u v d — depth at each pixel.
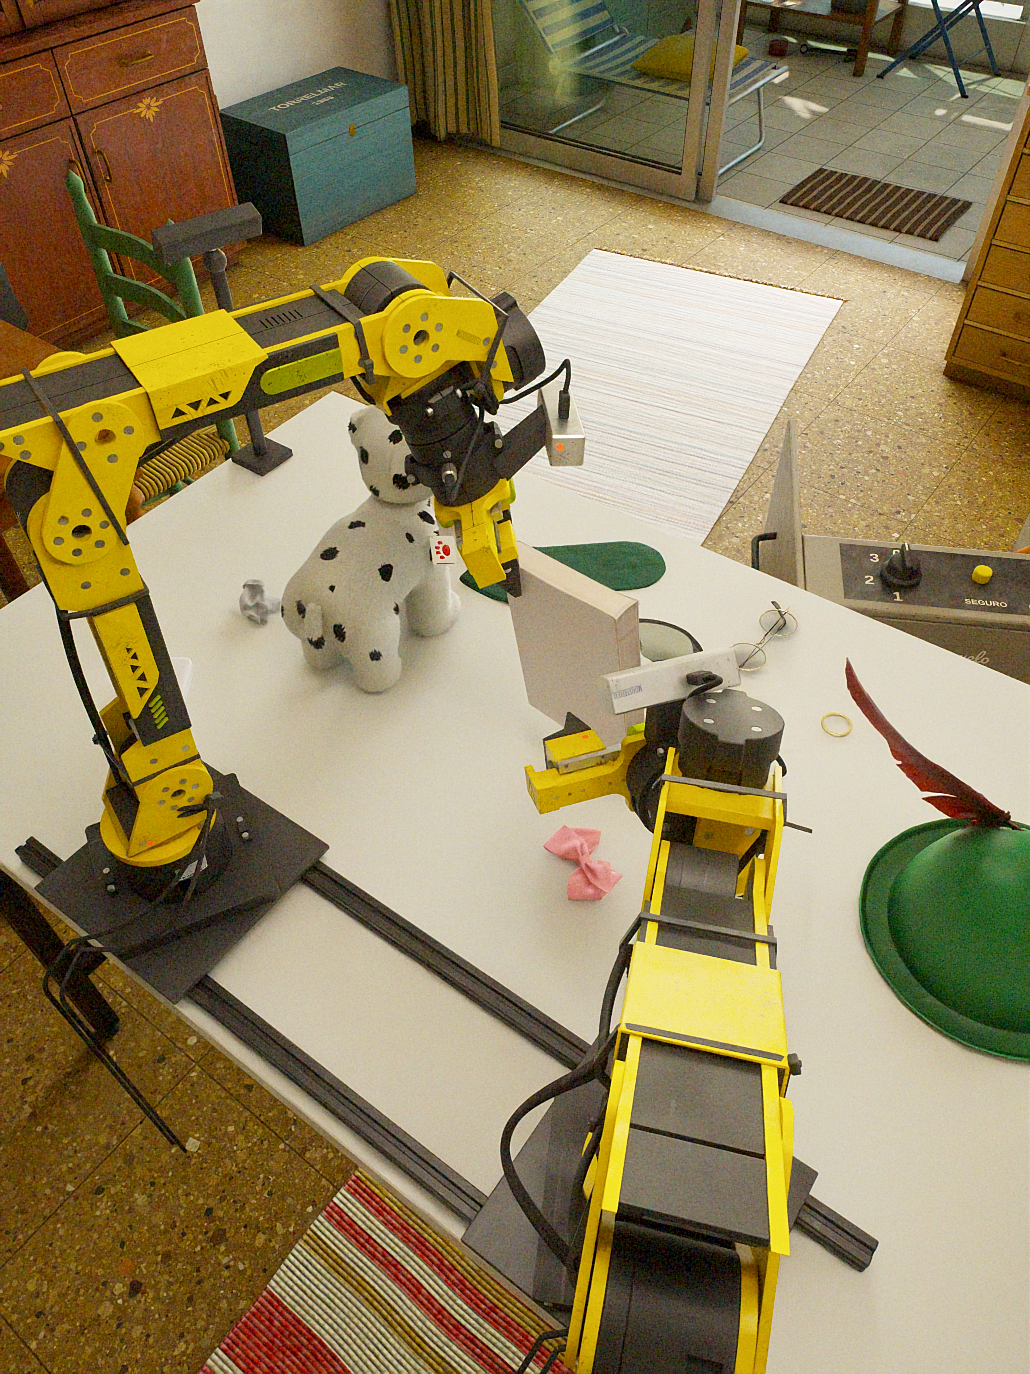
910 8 4.885
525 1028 0.806
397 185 3.832
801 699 1.064
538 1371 1.337
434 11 3.676
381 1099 0.789
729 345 3.113
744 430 2.802
